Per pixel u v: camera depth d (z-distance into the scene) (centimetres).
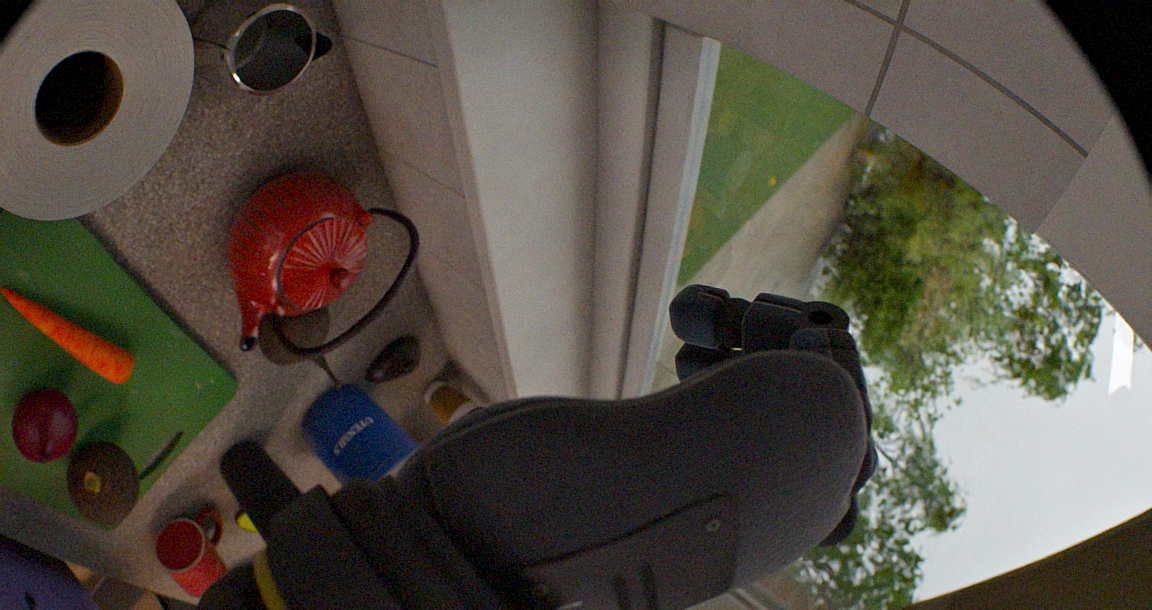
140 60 16.0
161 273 45.5
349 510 8.9
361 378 82.5
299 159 50.2
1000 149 15.4
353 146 54.4
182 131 38.0
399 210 65.8
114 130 17.2
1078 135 11.9
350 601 7.5
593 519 8.9
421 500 9.1
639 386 97.7
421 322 85.5
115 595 160.7
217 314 54.4
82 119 17.6
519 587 9.2
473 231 55.3
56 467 44.6
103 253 37.9
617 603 9.9
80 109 18.3
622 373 98.6
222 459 68.3
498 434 9.2
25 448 35.8
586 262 74.2
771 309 14.6
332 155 53.1
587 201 64.0
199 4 30.7
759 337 14.7
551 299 73.4
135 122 17.9
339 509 9.1
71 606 58.4
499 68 39.8
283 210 45.0
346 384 80.0
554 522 8.9
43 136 14.5
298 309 51.8
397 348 82.5
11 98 12.1
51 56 12.5
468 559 9.1
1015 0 10.3
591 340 93.9
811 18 17.7
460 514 8.9
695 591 10.7
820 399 9.3
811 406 9.2
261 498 64.3
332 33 42.5
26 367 36.4
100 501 44.5
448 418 96.2
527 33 38.9
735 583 11.4
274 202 44.9
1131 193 11.6
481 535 8.9
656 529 9.1
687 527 9.3
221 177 44.5
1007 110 14.0
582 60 46.0
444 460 9.2
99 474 44.5
